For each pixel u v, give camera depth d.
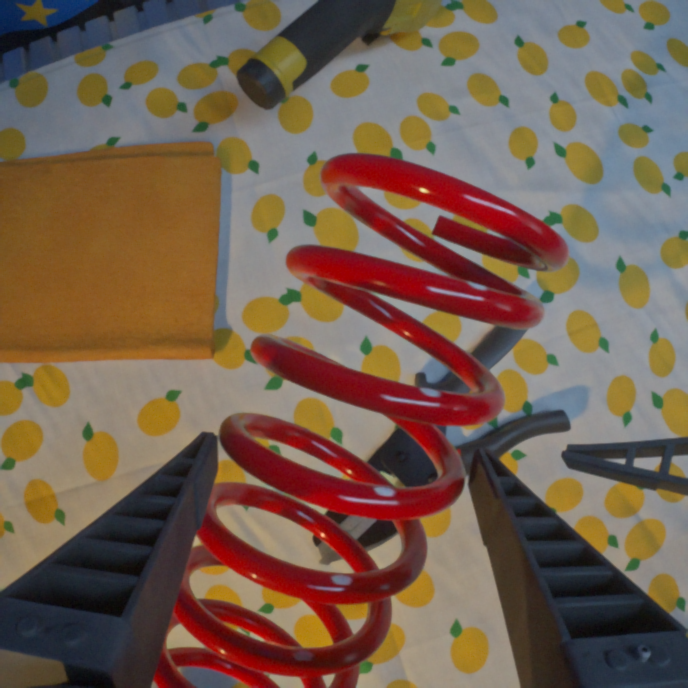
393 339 0.476
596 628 0.108
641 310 0.481
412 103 0.514
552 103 0.516
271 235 0.491
